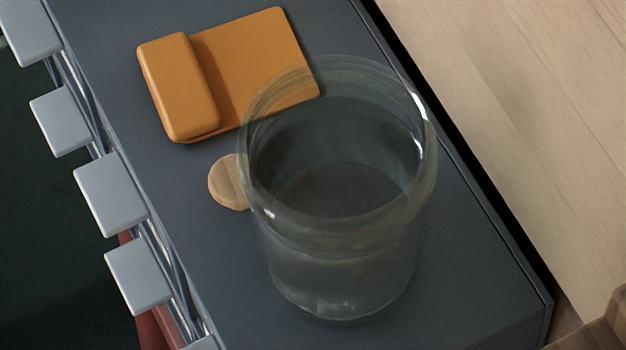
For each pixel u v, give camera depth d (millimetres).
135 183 817
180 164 763
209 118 763
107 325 1856
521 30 625
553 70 612
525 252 764
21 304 1705
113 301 1812
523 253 737
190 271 734
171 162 764
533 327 737
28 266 1645
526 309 722
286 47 794
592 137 621
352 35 801
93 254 1696
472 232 742
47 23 867
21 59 855
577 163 641
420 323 719
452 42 733
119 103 782
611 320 544
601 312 689
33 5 874
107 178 817
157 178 759
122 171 819
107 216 805
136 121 776
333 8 810
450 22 706
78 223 1625
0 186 1492
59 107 963
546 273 749
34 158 1483
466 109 745
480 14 674
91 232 1654
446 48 741
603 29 565
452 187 755
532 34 617
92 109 849
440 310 722
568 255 699
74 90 910
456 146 795
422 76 804
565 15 587
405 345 713
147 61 780
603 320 548
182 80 774
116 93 785
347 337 716
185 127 760
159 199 753
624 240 627
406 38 781
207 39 797
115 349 1921
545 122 654
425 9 748
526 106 666
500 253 737
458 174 759
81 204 1597
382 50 797
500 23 660
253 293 728
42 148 1476
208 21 806
